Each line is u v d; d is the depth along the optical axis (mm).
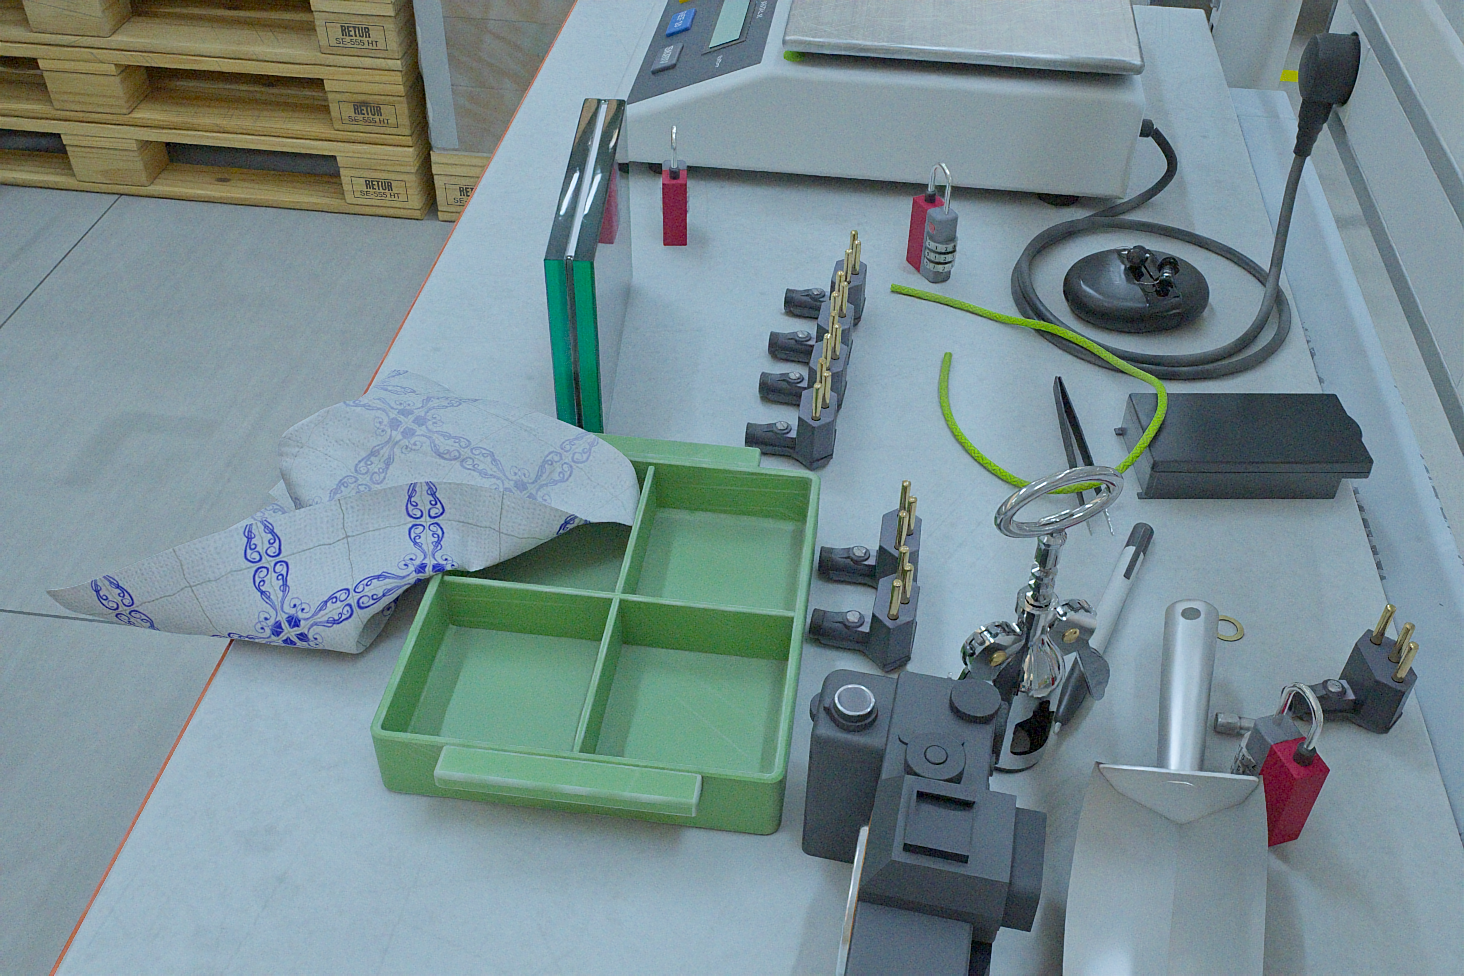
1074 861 513
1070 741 586
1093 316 805
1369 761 580
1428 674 654
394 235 2583
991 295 838
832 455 709
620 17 1135
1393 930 521
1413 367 2328
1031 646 535
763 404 754
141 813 552
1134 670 616
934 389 767
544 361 780
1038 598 523
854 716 493
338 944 510
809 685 606
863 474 712
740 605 636
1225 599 650
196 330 2346
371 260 2518
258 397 2212
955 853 430
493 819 551
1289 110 1092
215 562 596
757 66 883
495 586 603
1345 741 588
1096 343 789
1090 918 507
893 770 480
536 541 620
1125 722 594
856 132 891
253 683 601
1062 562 666
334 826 548
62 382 2233
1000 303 832
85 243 2544
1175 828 551
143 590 599
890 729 494
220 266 2495
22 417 2164
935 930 434
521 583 604
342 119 2514
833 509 692
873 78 868
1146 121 913
